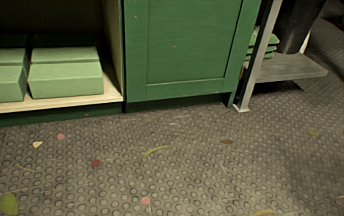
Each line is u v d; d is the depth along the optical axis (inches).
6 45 41.77
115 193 32.25
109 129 40.72
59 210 30.02
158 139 40.07
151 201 31.88
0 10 48.00
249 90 45.55
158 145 39.09
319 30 85.30
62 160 35.35
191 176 35.31
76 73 37.62
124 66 36.74
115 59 42.41
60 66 38.59
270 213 32.38
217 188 34.29
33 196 31.07
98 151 37.10
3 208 29.75
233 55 40.47
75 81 37.09
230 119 45.69
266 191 34.79
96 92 39.05
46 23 51.10
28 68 41.69
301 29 49.67
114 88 41.17
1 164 34.09
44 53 40.96
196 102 47.58
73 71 37.93
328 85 58.36
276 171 37.62
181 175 35.27
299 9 47.27
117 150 37.57
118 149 37.73
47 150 36.42
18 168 33.81
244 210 32.28
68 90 37.60
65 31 52.91
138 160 36.52
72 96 38.51
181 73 39.82
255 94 52.74
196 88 42.07
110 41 46.03
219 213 31.60
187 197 32.79
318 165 39.43
